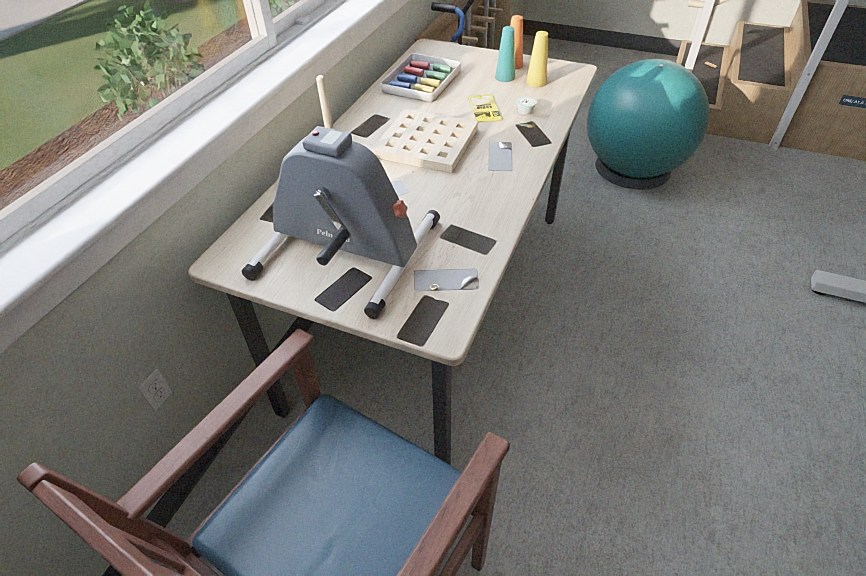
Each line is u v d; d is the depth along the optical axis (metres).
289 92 1.726
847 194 2.774
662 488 1.783
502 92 2.053
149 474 1.135
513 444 1.899
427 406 2.008
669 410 1.974
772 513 1.723
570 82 2.092
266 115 1.653
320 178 1.283
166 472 1.137
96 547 0.811
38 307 1.144
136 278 1.382
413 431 1.941
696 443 1.886
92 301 1.280
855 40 2.904
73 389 1.297
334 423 1.448
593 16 3.897
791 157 3.001
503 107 1.979
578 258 2.510
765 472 1.812
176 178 1.394
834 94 2.810
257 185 1.727
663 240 2.578
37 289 1.112
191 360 1.657
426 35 2.547
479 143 1.825
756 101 2.968
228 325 1.780
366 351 2.183
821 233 2.585
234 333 1.821
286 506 1.303
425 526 1.264
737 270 2.435
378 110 1.985
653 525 1.706
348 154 1.248
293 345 1.359
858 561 1.625
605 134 2.667
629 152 2.630
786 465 1.826
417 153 1.740
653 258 2.499
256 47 1.714
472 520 1.332
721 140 3.129
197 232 1.537
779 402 1.986
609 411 1.976
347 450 1.395
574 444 1.893
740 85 2.947
